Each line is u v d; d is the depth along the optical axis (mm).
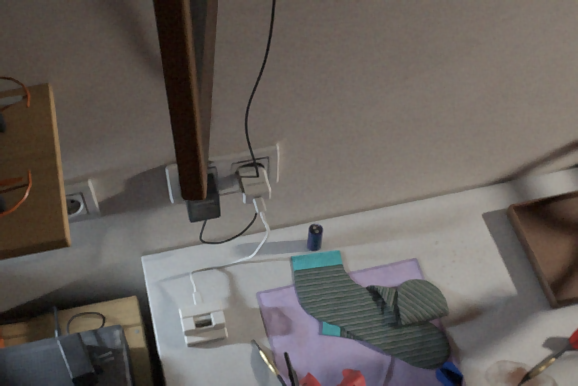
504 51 998
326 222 1224
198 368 1090
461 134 1131
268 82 947
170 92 424
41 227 752
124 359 1093
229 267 1181
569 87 1096
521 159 1227
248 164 1070
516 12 942
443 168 1196
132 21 820
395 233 1211
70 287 1233
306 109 1005
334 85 979
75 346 1057
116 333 1115
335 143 1080
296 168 1107
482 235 1206
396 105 1041
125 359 1094
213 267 1175
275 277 1170
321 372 1083
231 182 1081
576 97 1121
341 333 1113
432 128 1103
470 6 916
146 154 1006
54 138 815
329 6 866
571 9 959
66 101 894
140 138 977
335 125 1046
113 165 1009
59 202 768
